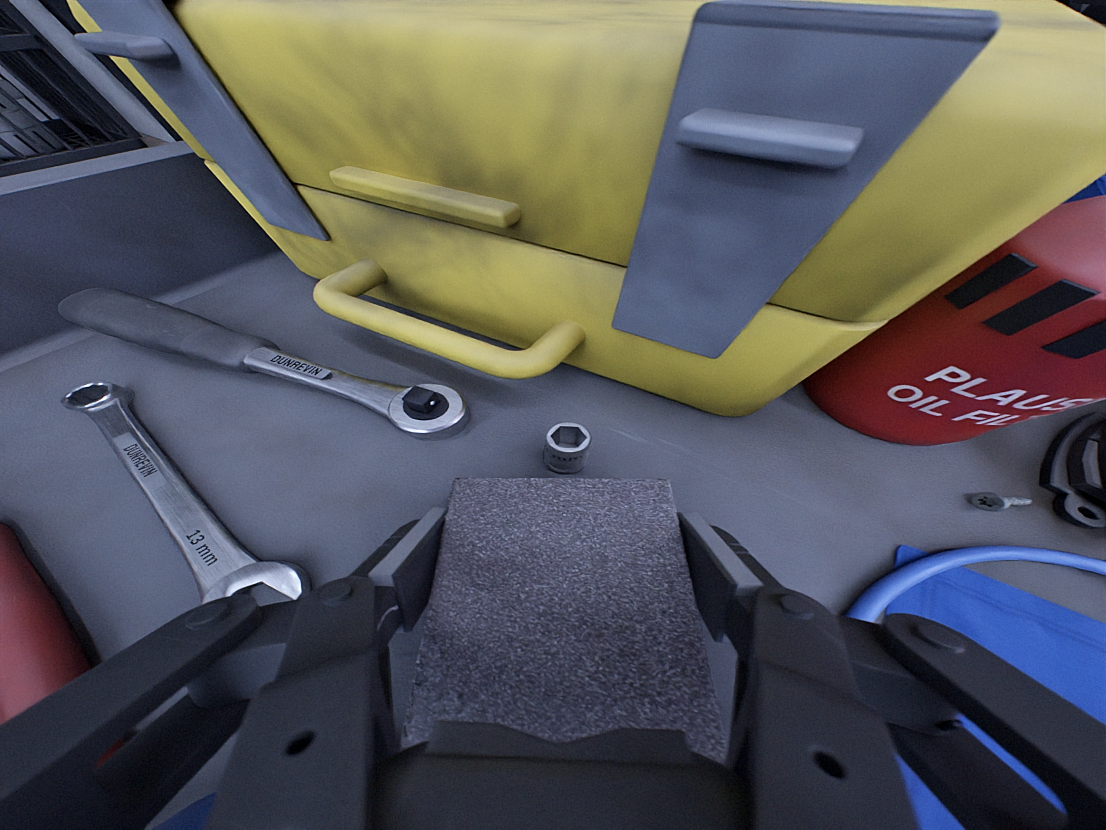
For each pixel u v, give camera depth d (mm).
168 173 158
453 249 120
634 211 80
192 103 108
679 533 90
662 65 57
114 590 102
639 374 138
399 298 171
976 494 121
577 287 110
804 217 63
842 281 74
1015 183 51
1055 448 134
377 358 162
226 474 125
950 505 122
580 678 72
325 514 117
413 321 126
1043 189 51
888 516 119
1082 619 100
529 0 93
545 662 73
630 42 58
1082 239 78
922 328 105
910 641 51
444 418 126
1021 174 50
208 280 193
